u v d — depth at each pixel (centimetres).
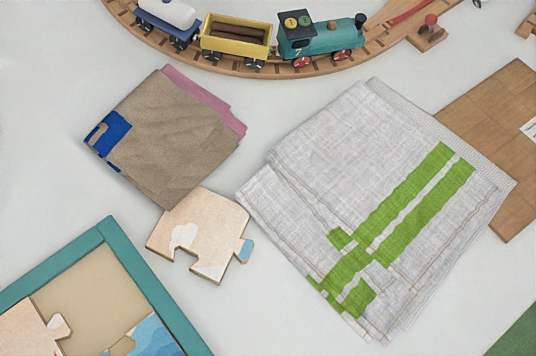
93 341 41.9
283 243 46.9
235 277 45.4
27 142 52.0
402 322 43.6
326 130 52.9
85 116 53.9
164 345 41.2
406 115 53.5
